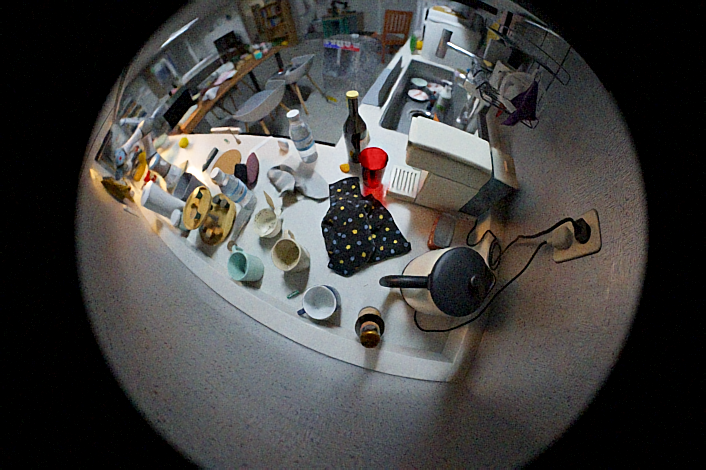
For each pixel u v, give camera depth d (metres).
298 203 0.574
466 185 0.387
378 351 0.375
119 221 0.218
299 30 2.343
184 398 0.061
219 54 2.648
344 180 0.572
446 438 0.120
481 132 0.414
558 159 0.224
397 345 0.442
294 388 0.202
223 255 0.533
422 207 0.561
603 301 0.066
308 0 1.816
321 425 0.136
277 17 1.807
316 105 1.821
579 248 0.149
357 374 0.322
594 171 0.112
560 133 0.201
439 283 0.291
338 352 0.376
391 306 0.487
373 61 1.237
